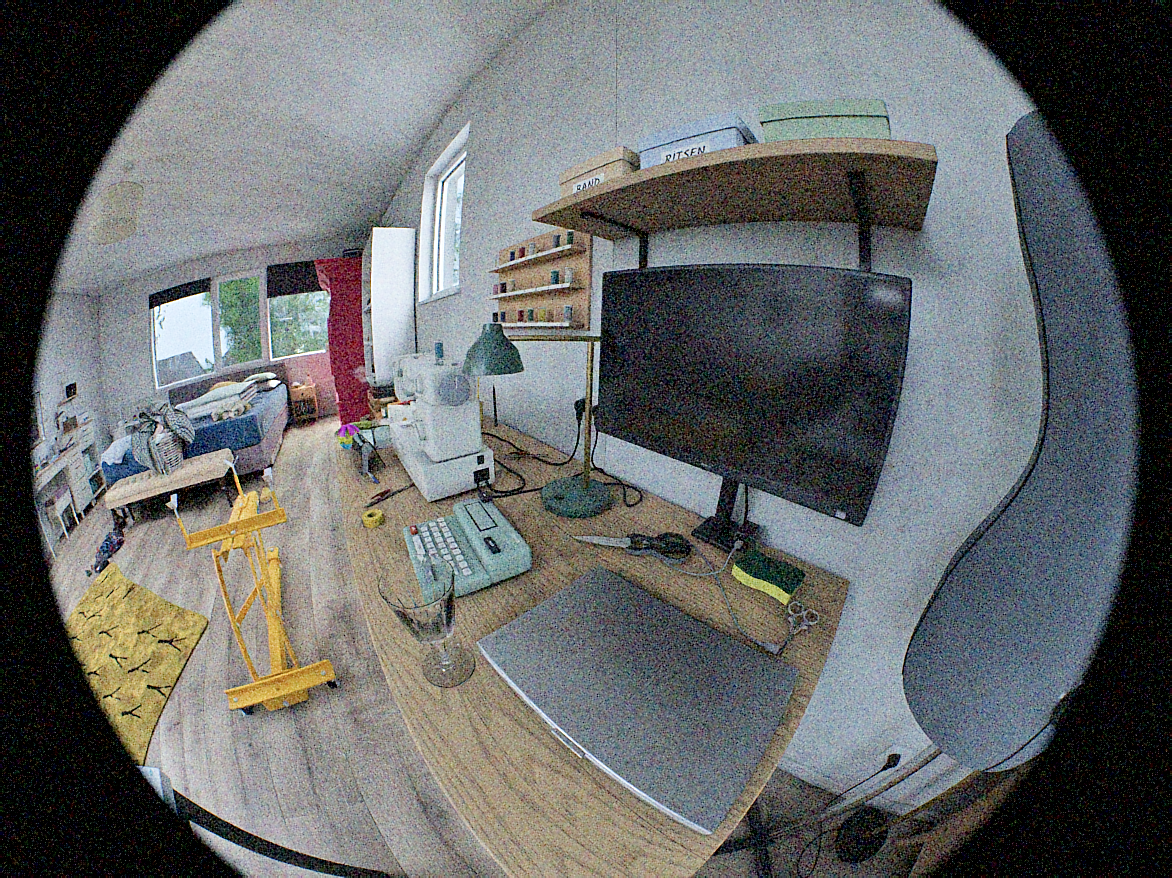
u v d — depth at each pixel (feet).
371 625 1.113
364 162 5.571
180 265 5.513
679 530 1.974
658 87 1.613
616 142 2.057
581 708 0.835
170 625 1.630
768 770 0.586
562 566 1.646
